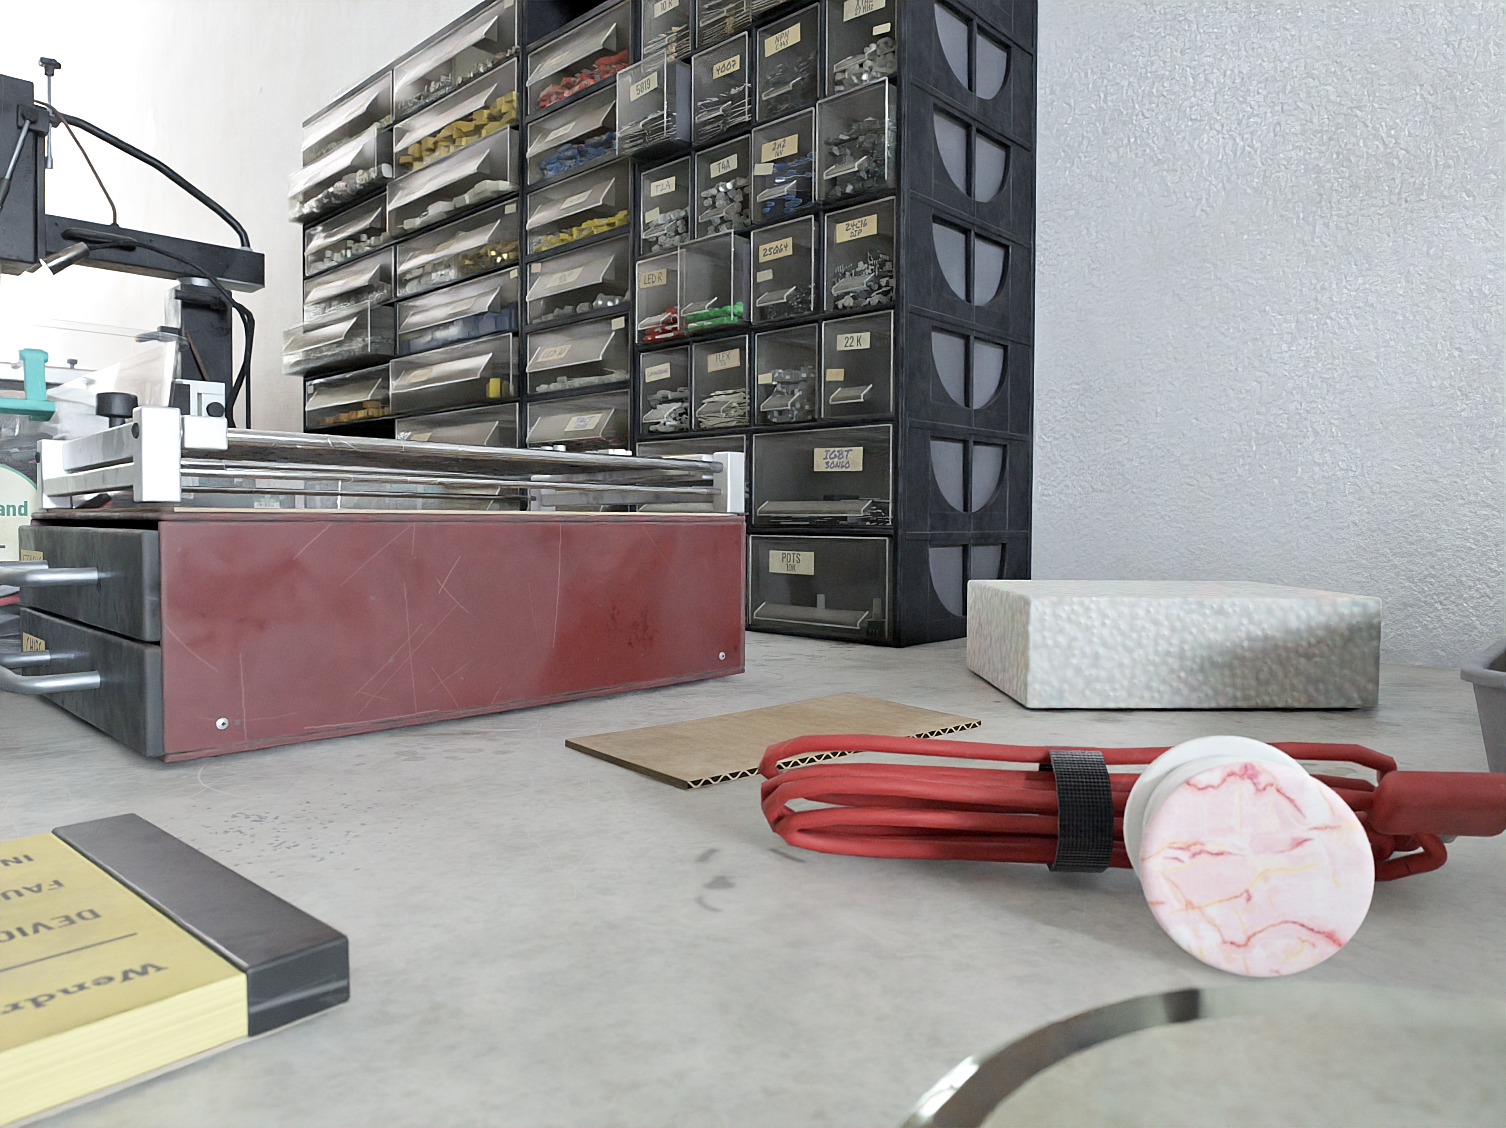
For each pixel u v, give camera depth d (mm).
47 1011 140
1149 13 702
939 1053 155
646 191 820
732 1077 148
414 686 384
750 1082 147
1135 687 434
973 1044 158
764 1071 150
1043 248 763
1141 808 202
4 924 170
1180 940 180
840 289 680
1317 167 630
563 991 175
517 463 498
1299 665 434
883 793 226
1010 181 736
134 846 209
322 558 356
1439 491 590
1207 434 682
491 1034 160
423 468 538
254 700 340
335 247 1303
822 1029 162
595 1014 167
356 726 368
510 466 522
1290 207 642
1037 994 174
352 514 364
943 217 671
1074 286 746
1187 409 691
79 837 215
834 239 692
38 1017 138
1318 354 633
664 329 798
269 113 1803
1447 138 582
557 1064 151
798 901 217
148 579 316
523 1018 165
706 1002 171
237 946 161
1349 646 434
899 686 499
